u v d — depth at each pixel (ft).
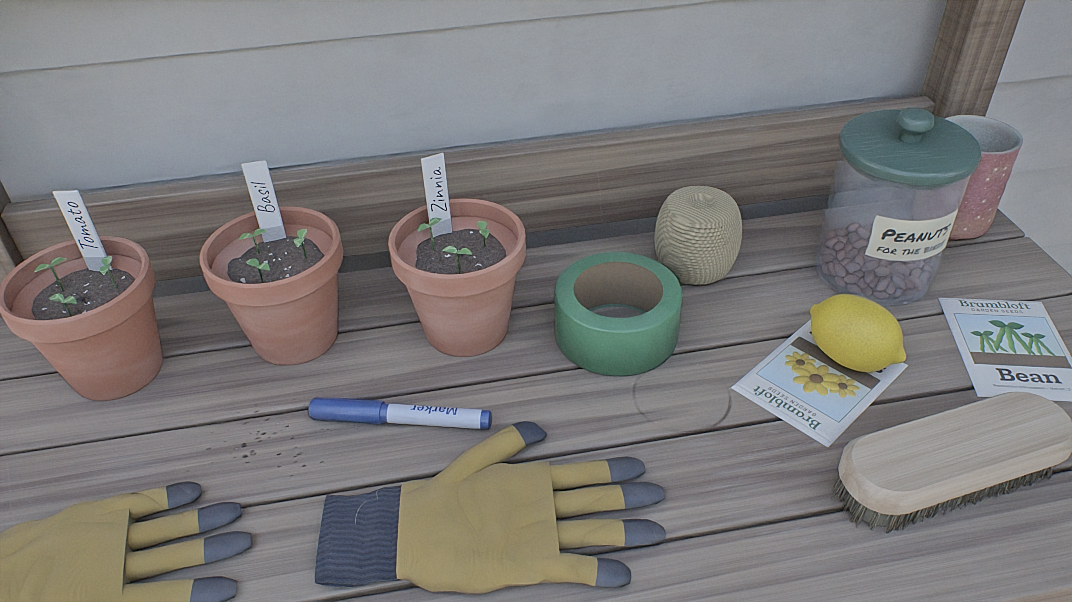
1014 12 2.389
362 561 1.709
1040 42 2.758
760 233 2.610
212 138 2.456
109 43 2.234
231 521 1.832
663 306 2.117
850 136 2.194
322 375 2.190
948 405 2.046
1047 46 2.772
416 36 2.389
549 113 2.597
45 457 2.006
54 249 2.119
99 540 1.757
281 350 2.170
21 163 2.400
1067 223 3.306
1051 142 3.033
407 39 2.389
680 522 1.814
